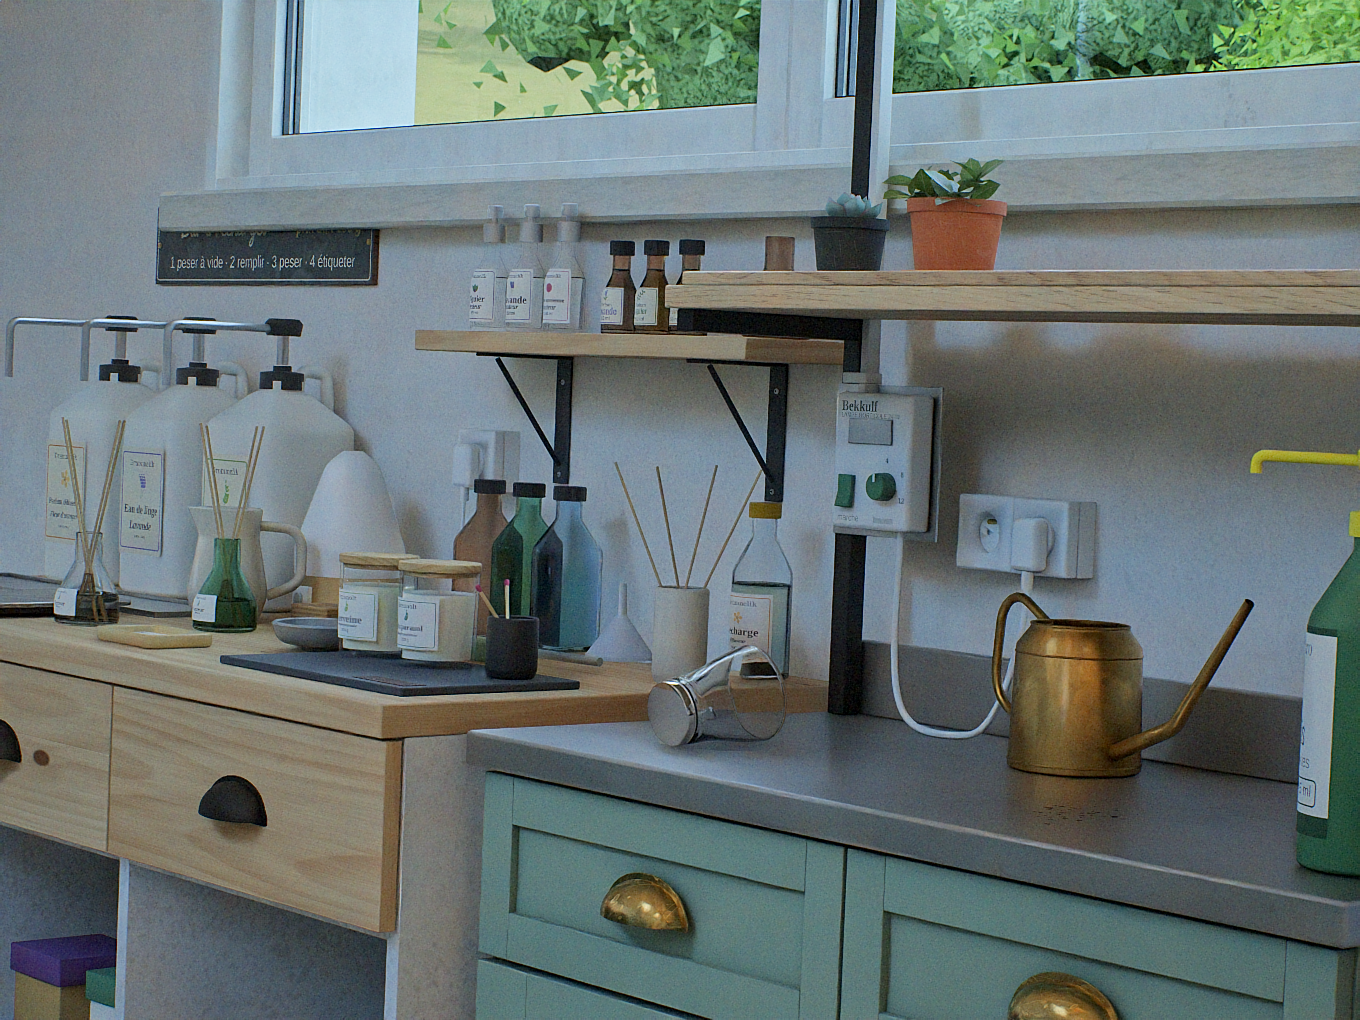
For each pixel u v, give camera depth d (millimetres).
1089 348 2647
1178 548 2567
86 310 4028
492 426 3324
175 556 3556
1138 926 1980
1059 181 2608
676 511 3080
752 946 2287
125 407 3720
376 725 2532
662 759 2394
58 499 3751
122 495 3628
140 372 3784
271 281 3659
